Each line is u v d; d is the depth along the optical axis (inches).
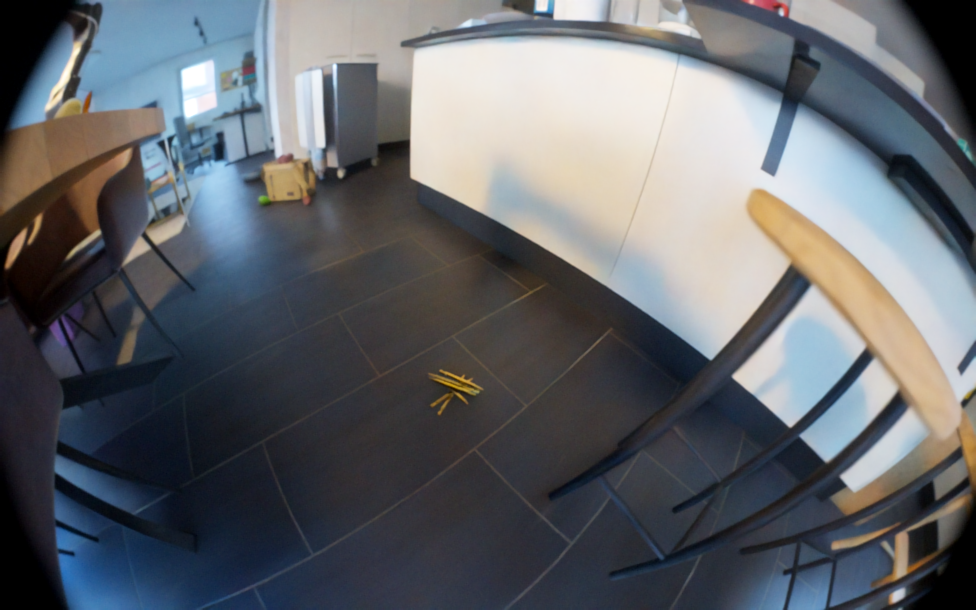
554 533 19.42
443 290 40.44
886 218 7.50
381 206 60.02
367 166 84.58
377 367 29.77
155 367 21.17
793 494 5.84
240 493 16.74
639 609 13.82
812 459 18.71
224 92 120.82
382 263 43.79
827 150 10.46
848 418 13.93
